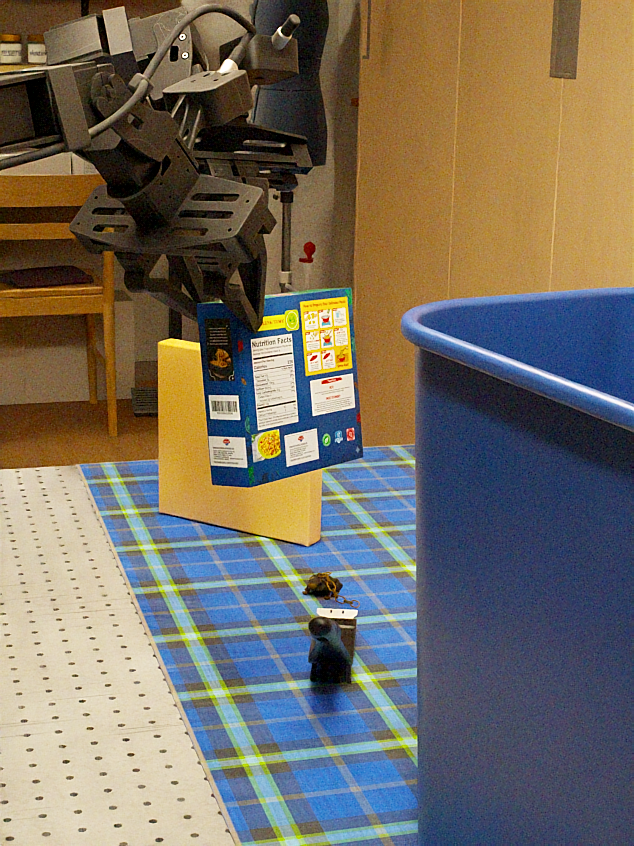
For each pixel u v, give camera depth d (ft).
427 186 9.578
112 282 14.431
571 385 2.311
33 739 3.743
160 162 3.032
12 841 3.275
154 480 5.859
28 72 2.761
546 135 7.822
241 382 3.287
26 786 3.512
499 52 8.351
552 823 2.591
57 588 4.739
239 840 3.297
